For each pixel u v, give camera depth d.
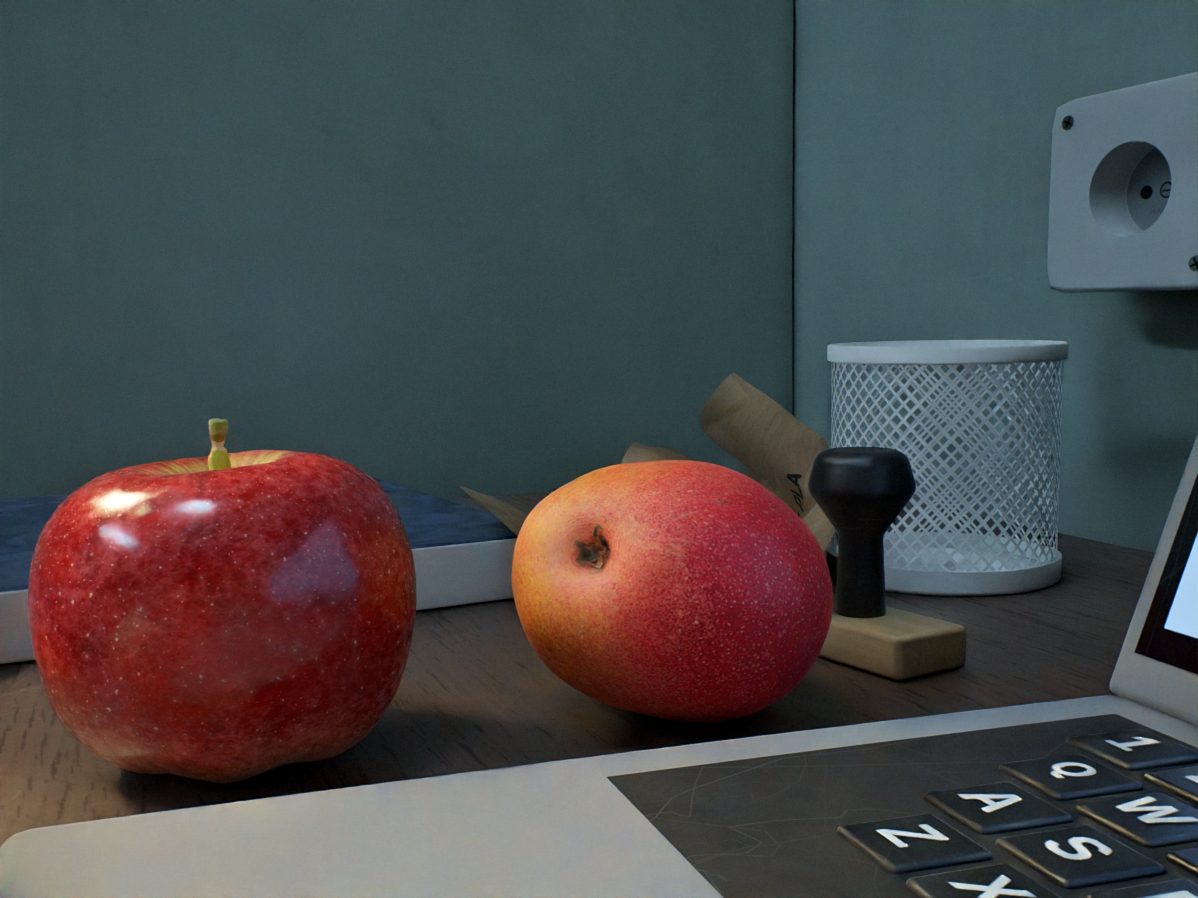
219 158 0.659
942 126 0.648
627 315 0.750
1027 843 0.207
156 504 0.263
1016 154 0.601
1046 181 0.585
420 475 0.717
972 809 0.221
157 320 0.657
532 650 0.387
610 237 0.740
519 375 0.731
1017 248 0.605
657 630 0.281
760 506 0.294
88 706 0.265
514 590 0.305
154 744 0.265
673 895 0.193
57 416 0.646
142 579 0.256
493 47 0.702
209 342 0.668
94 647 0.259
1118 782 0.233
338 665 0.271
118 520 0.262
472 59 0.699
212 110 0.655
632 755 0.254
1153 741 0.253
